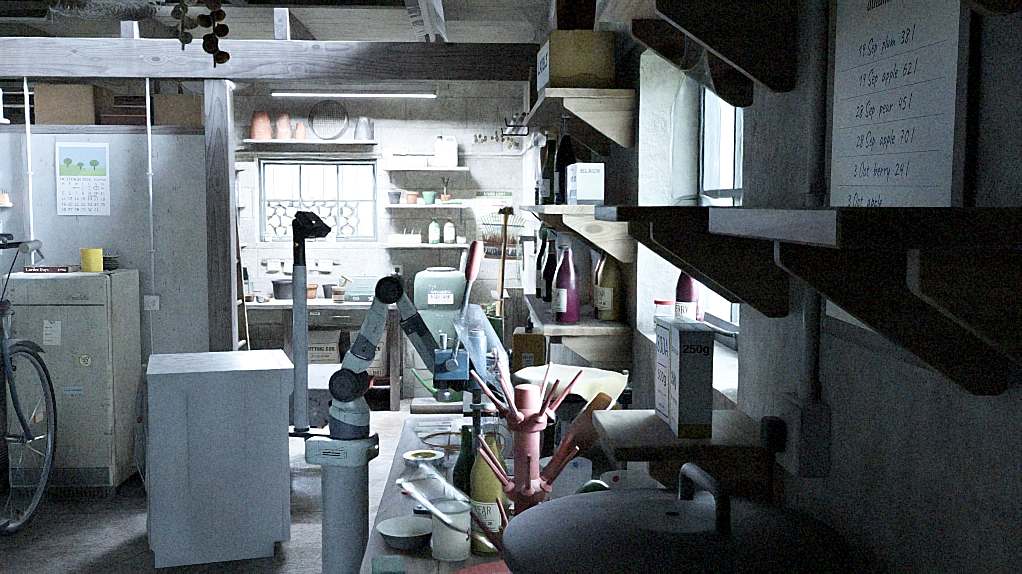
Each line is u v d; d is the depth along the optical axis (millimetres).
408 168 8194
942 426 933
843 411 1180
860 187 1096
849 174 1128
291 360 7933
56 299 5433
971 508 879
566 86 2692
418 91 7600
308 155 8377
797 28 1347
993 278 551
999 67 832
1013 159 811
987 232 535
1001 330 554
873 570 1092
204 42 3985
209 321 5996
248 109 8324
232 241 6006
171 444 4530
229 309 5996
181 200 5972
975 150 872
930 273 549
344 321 7926
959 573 900
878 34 1048
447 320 8138
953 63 885
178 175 5960
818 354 1248
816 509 1273
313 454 3598
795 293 1355
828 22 1230
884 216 531
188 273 6008
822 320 1216
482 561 2212
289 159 8520
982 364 811
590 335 2685
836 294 801
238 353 5102
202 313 6031
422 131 8407
